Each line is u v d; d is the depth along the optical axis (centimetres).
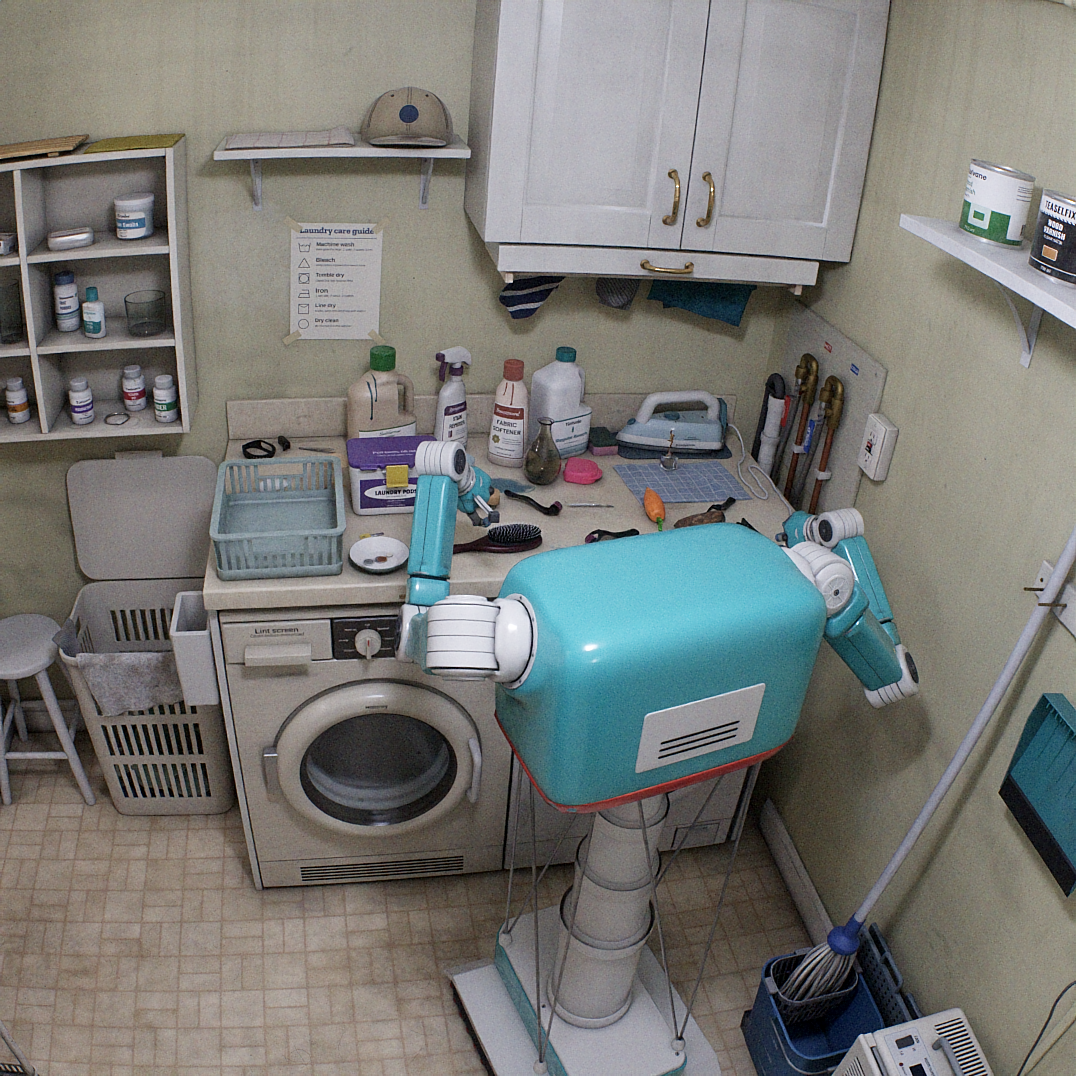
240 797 205.1
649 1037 173.4
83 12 164.2
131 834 232.2
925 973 174.1
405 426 214.9
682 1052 170.6
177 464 222.4
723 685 124.7
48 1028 178.9
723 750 132.2
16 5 158.5
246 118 186.2
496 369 230.2
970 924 160.5
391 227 206.3
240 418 221.1
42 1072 168.7
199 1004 193.0
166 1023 187.1
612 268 188.4
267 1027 190.8
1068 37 119.1
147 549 230.3
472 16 184.1
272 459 195.6
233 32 175.3
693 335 235.5
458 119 196.1
